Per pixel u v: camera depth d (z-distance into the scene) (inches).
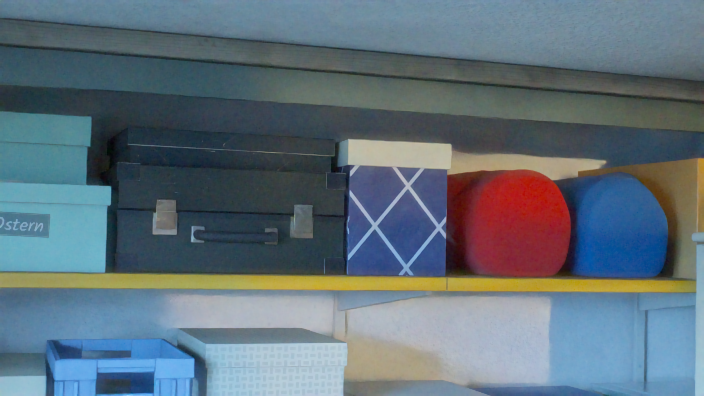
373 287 65.53
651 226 75.98
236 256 64.61
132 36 60.45
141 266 62.56
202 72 62.27
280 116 88.30
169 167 63.34
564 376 96.82
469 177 77.60
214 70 62.52
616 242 75.02
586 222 74.80
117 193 62.31
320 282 64.36
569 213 76.87
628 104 72.40
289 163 67.52
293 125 88.67
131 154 63.73
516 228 71.74
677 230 79.13
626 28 57.10
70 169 64.31
